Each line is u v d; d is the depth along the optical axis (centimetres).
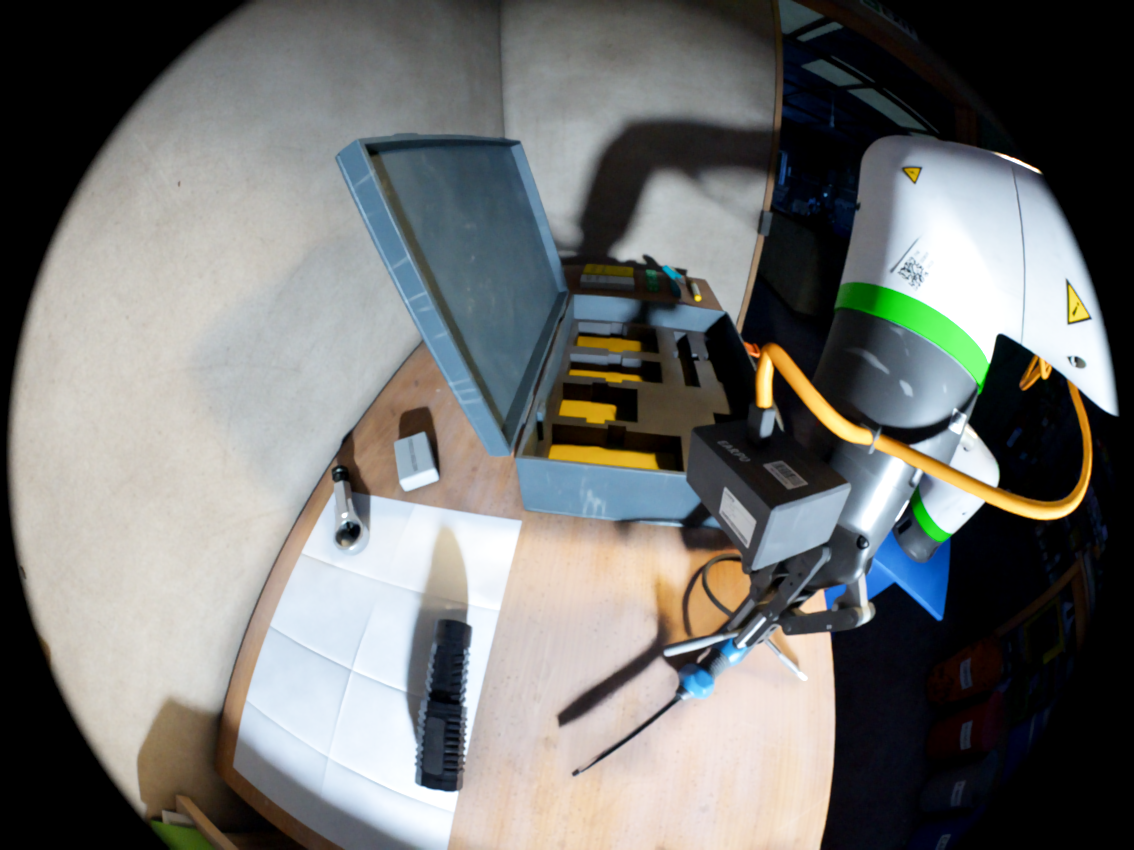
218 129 8.5
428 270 21.2
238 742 14.6
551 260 48.5
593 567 30.8
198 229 13.3
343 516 32.2
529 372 36.7
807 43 71.6
